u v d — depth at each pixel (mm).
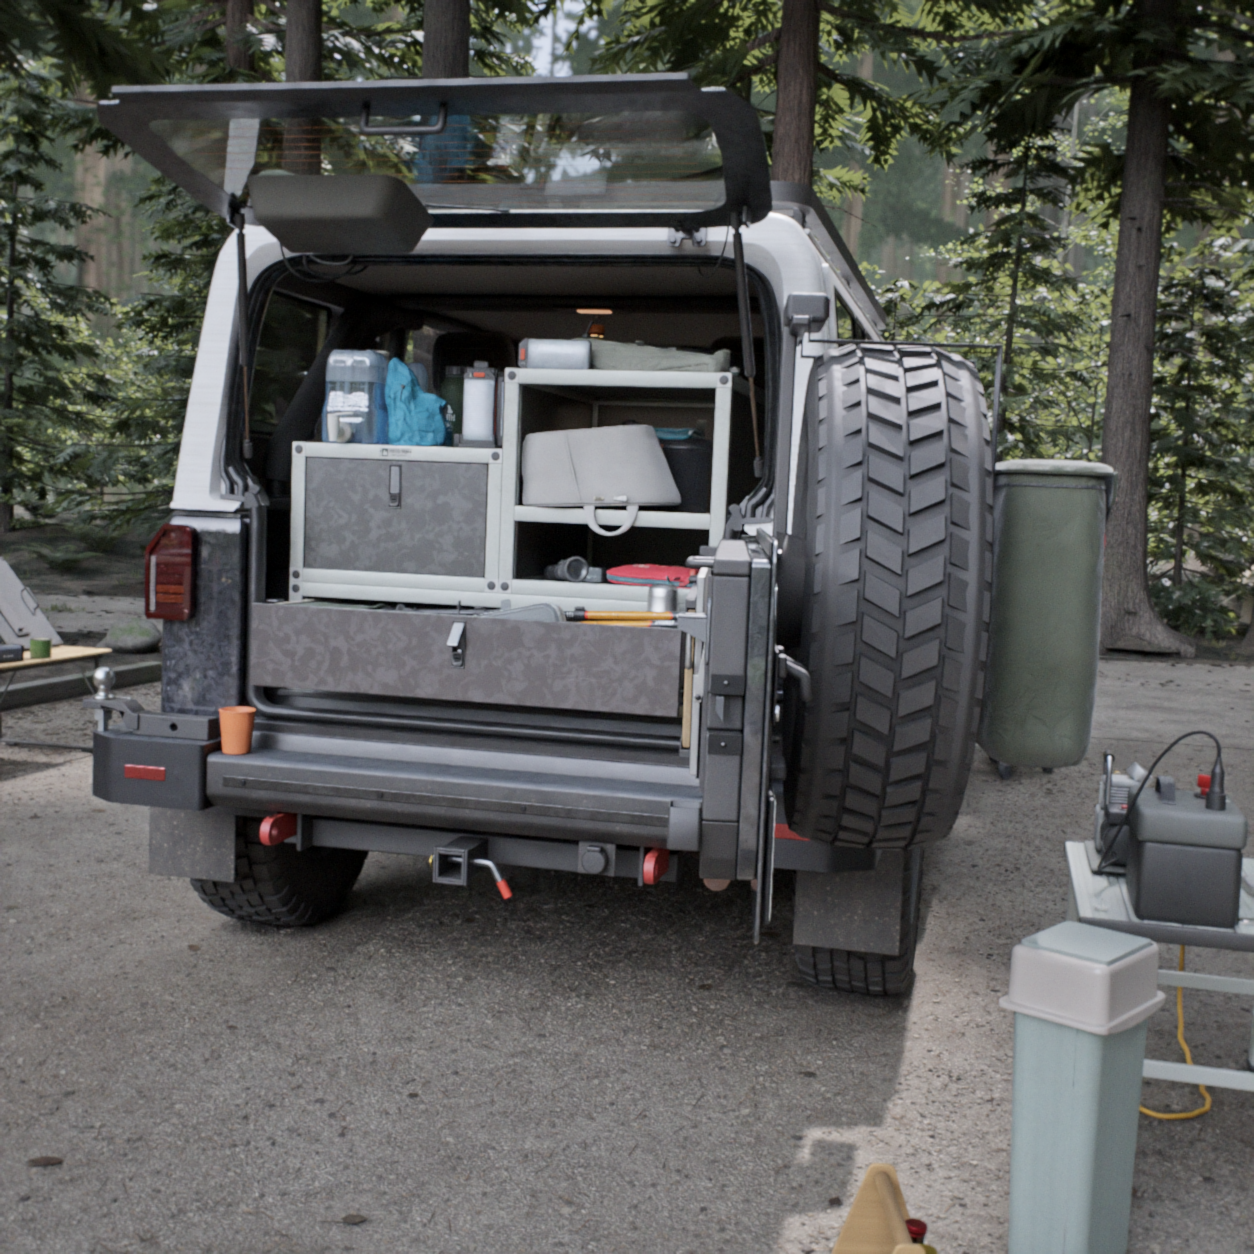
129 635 10422
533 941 4107
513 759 3257
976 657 2061
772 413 3118
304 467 3469
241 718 3296
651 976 3848
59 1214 2498
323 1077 3108
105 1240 2418
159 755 3306
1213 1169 2854
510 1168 2724
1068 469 2201
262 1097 2996
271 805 3280
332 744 3357
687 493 3527
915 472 2079
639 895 4628
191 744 3285
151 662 9123
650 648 3049
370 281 3882
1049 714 2235
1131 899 2854
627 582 3337
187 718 3344
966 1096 3149
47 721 7460
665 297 3896
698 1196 2645
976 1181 2754
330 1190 2614
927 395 2162
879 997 3759
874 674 2063
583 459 3308
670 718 3291
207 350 3416
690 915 4428
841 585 2059
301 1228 2478
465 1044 3323
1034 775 7068
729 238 3147
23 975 3672
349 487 3447
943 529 2051
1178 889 2752
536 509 3341
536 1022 3479
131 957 3838
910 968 3728
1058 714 2234
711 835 1909
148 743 3310
